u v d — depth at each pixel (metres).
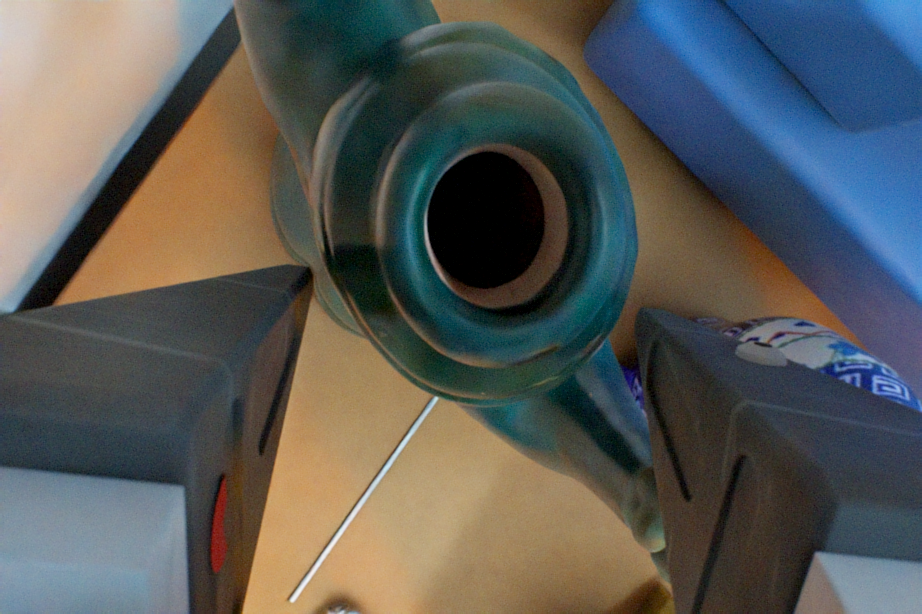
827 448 0.069
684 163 0.294
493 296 0.103
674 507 0.095
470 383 0.104
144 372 0.066
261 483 0.090
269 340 0.087
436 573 0.304
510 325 0.085
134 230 0.282
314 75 0.138
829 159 0.231
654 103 0.267
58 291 0.337
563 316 0.085
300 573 0.298
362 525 0.299
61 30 0.203
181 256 0.285
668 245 0.305
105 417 0.058
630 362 0.306
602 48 0.264
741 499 0.078
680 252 0.305
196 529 0.063
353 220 0.100
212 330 0.080
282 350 0.101
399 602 0.303
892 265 0.237
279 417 0.098
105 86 0.248
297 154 0.150
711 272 0.307
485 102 0.082
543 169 0.095
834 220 0.238
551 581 0.309
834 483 0.063
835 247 0.252
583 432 0.142
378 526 0.300
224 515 0.076
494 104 0.082
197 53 0.303
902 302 0.248
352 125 0.100
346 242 0.101
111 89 0.254
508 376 0.104
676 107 0.256
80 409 0.059
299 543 0.297
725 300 0.309
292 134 0.147
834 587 0.060
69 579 0.053
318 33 0.136
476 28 0.104
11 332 0.071
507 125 0.082
